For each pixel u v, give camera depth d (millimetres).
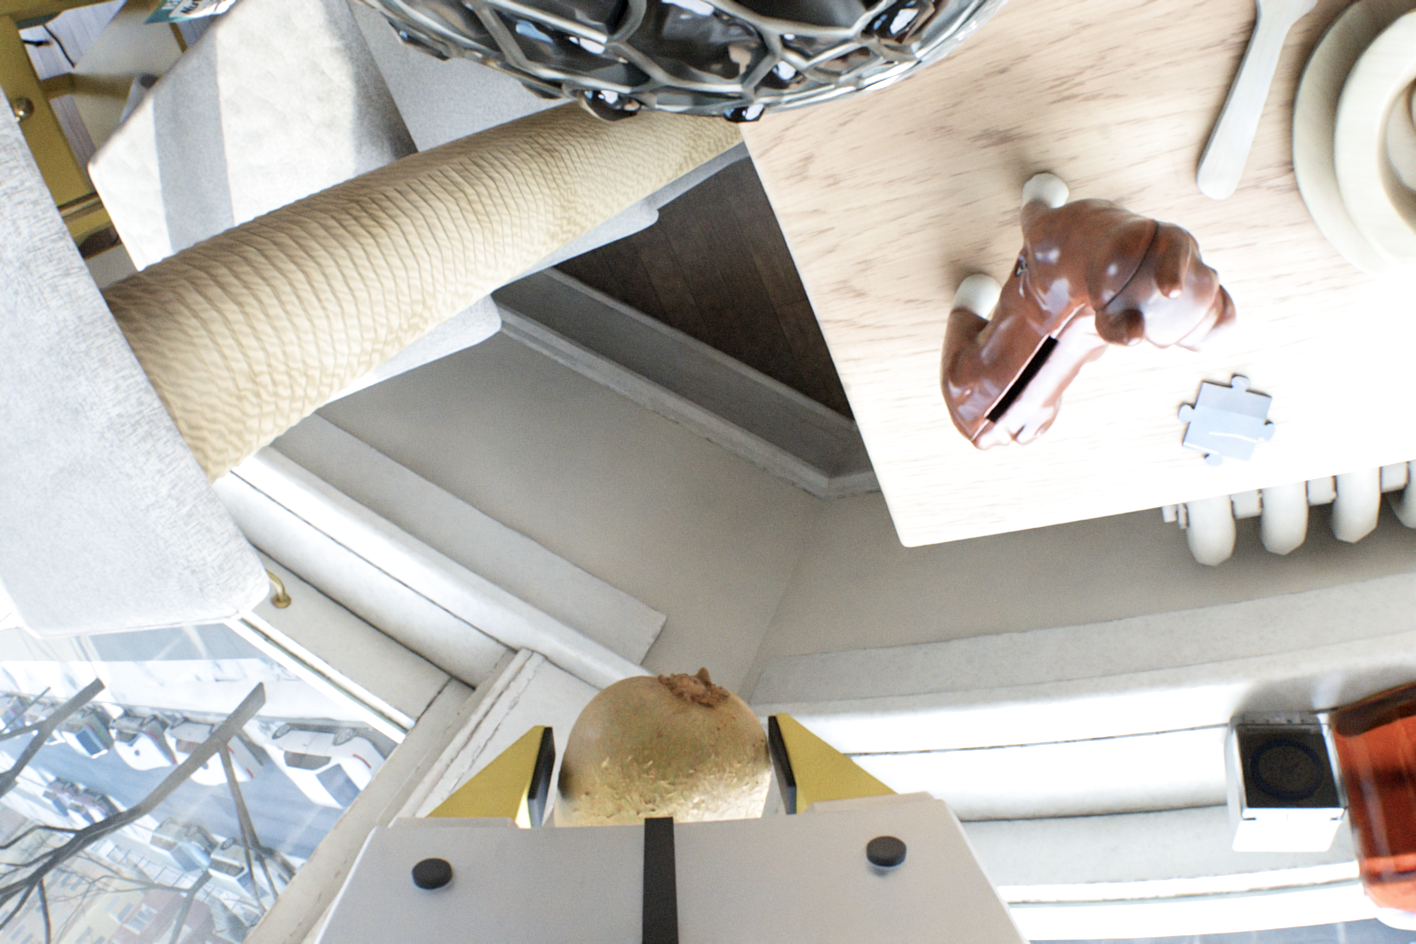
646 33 103
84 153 1588
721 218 1185
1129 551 780
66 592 297
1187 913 679
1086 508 412
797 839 121
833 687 771
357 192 367
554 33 103
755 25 106
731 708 180
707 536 1012
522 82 150
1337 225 287
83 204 726
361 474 870
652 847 119
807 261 398
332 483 846
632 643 832
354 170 511
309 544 834
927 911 102
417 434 970
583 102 132
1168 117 305
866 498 1098
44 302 202
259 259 303
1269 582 654
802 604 946
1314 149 277
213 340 275
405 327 379
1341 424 338
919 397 415
